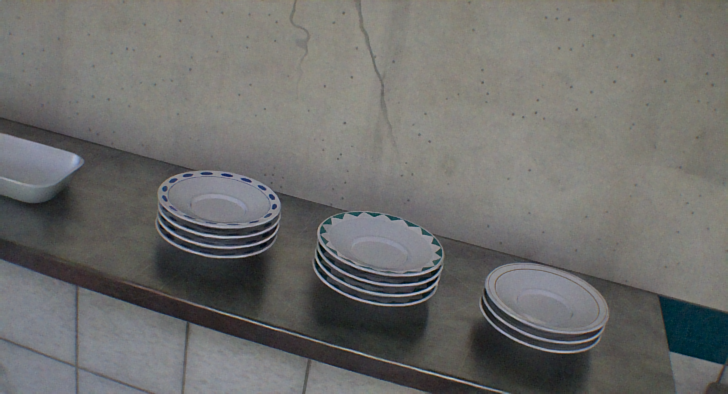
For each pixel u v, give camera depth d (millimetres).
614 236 841
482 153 842
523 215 855
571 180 831
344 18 823
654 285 850
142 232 771
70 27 889
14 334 1060
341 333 686
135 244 749
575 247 855
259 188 795
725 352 858
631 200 825
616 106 796
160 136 911
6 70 925
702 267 832
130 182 859
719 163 792
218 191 790
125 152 927
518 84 810
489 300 723
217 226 711
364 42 828
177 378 1022
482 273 823
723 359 861
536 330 706
